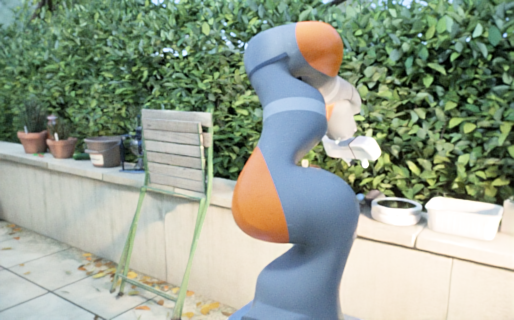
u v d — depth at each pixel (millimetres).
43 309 1771
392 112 1712
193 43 2161
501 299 1186
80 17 2830
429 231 1304
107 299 1856
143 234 2060
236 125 2252
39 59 3078
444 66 1603
